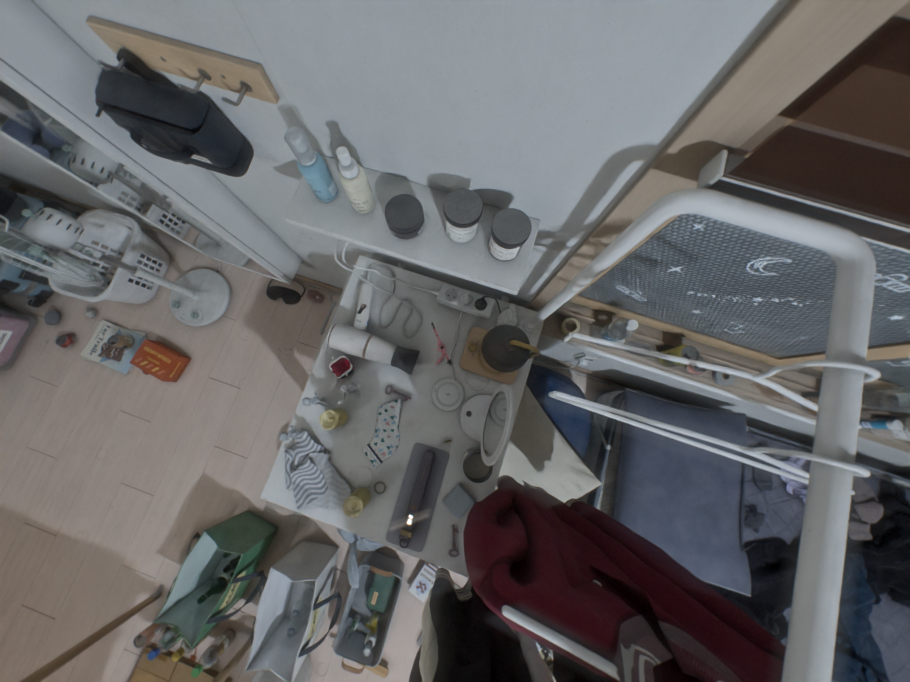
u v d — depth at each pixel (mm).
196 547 1333
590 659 357
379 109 480
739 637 457
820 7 235
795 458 1351
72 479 1633
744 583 1144
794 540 1305
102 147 639
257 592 1417
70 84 568
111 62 579
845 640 1195
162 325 1772
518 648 737
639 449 1250
